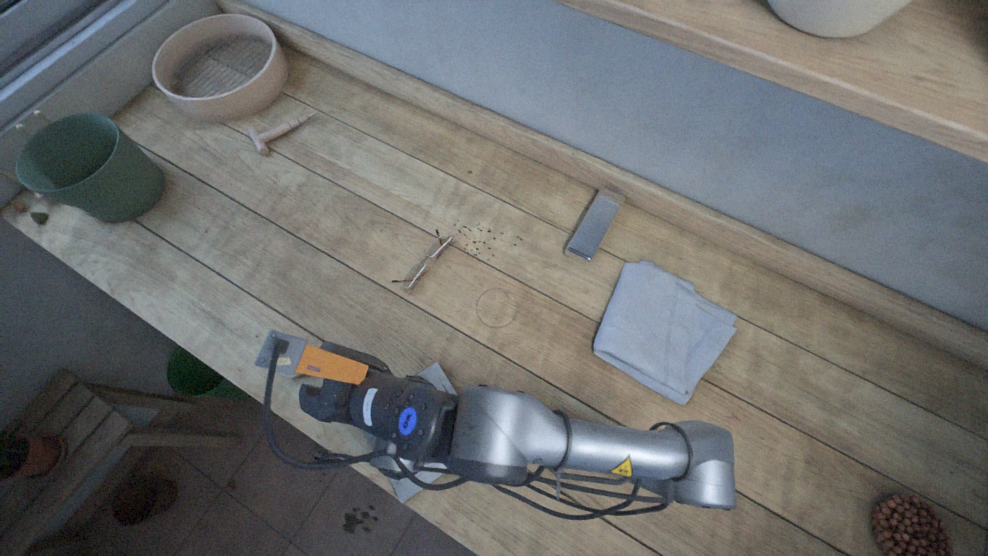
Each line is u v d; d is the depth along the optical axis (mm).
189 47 951
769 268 747
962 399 658
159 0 903
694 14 339
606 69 610
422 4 689
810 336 700
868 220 589
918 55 319
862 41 326
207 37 964
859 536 587
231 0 953
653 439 355
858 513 598
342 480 1396
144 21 892
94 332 1100
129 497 1324
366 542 1326
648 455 346
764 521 596
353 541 1327
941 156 473
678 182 720
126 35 875
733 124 576
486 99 802
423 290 740
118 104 913
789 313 716
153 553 1319
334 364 435
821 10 305
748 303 724
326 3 812
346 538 1331
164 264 765
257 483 1395
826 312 716
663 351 676
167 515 1360
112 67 873
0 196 812
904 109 301
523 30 628
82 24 832
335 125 888
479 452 320
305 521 1350
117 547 1326
